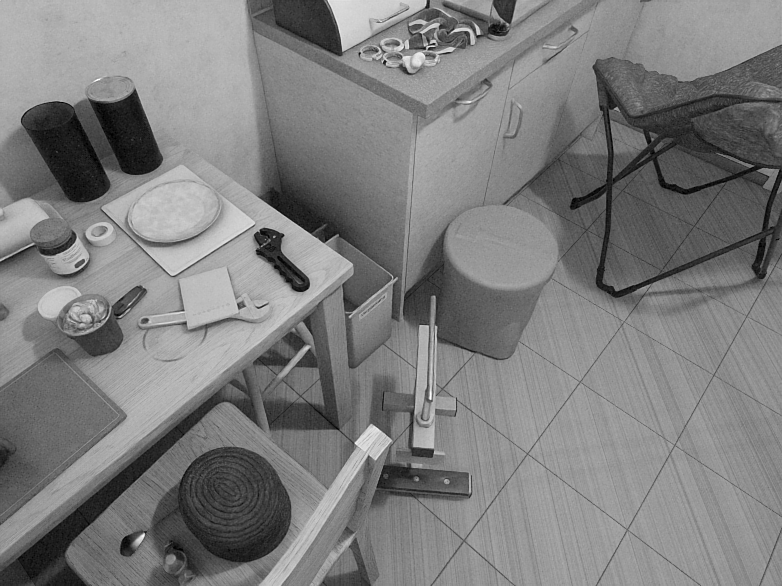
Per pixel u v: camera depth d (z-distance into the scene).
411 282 1.825
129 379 0.947
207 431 1.199
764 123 1.196
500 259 1.611
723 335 1.936
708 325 1.962
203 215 1.187
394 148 1.378
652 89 1.750
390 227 1.610
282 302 1.058
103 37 1.199
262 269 1.110
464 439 1.674
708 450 1.668
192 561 1.036
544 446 1.665
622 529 1.519
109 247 1.139
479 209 1.743
